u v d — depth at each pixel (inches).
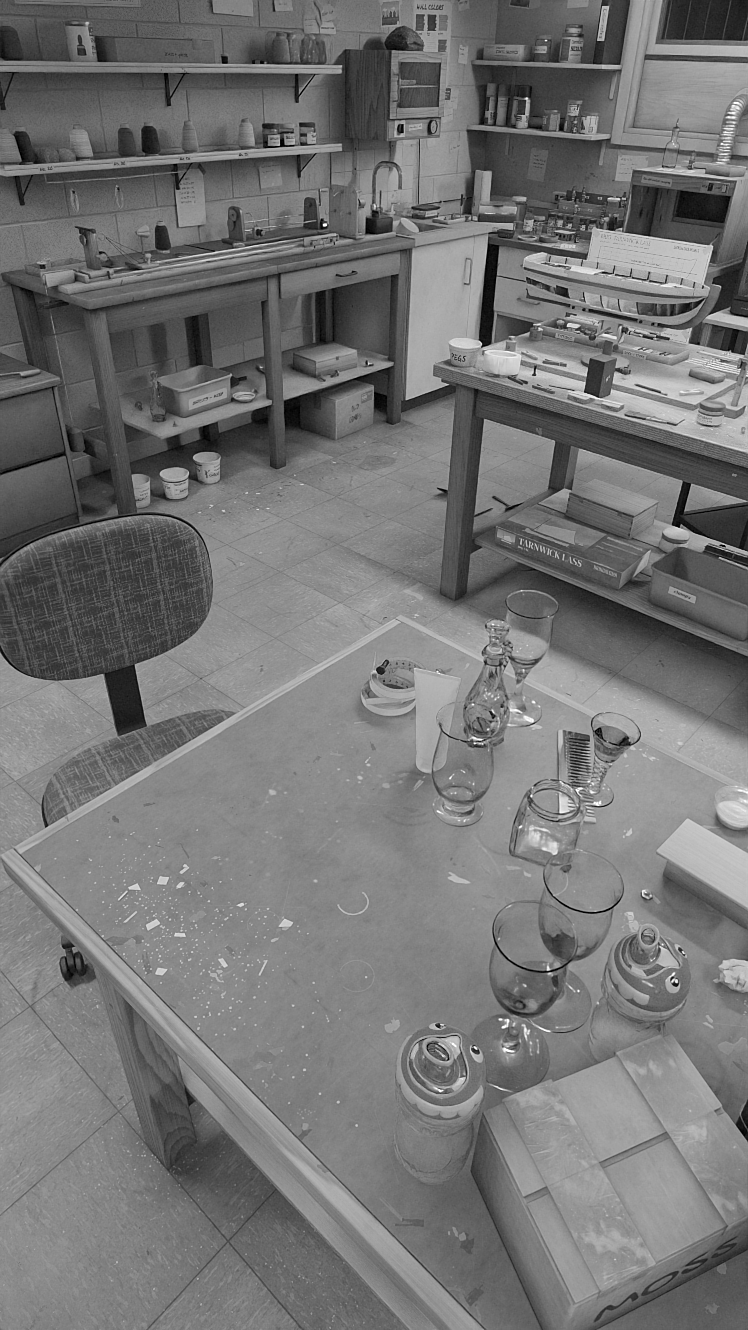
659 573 97.28
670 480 151.37
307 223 154.66
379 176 168.38
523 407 95.98
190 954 35.84
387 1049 32.65
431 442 163.32
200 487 144.11
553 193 181.39
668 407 89.01
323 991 34.59
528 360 99.08
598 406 88.72
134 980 34.78
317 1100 31.00
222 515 135.72
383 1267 27.45
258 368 156.91
